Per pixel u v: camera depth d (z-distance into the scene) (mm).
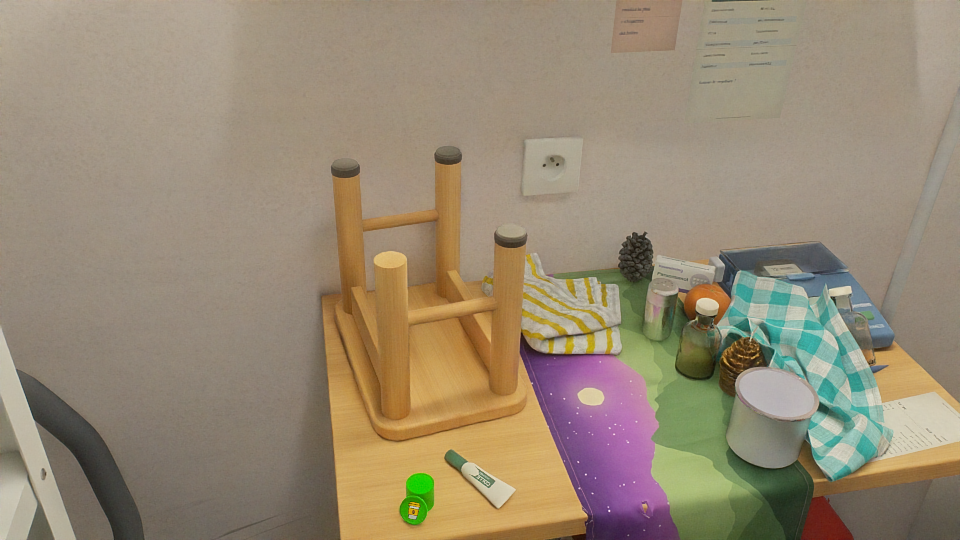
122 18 924
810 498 896
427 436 933
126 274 1092
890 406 999
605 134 1133
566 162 1130
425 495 826
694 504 864
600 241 1227
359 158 1074
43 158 988
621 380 1026
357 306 1043
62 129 975
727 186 1223
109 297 1104
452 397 961
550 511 845
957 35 1168
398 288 833
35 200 1013
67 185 1012
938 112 1232
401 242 1155
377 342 973
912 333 1480
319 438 1315
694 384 1023
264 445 1299
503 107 1079
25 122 962
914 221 1254
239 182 1057
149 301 1120
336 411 964
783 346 1035
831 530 1202
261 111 1014
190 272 1110
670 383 1023
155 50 950
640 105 1120
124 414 1210
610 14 1043
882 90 1190
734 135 1178
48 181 1004
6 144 971
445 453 911
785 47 1119
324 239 1127
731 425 917
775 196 1251
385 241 1149
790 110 1175
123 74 956
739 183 1224
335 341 1079
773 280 1124
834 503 1706
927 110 1226
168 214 1060
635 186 1188
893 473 913
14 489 566
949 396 1018
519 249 862
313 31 976
